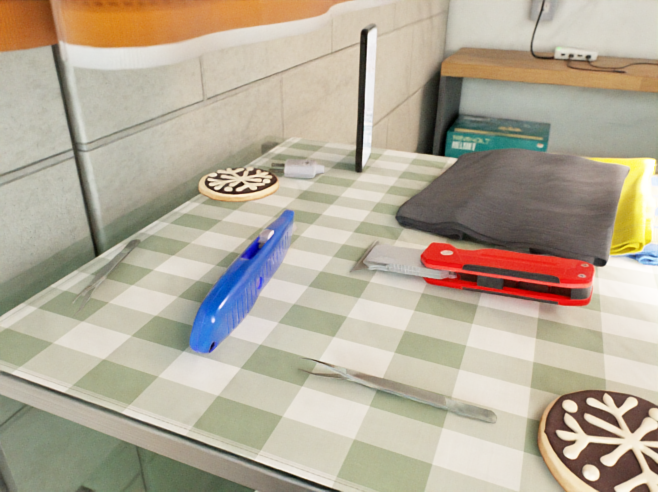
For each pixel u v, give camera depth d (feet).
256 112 2.534
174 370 1.070
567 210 1.585
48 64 1.449
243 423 0.950
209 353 1.117
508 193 1.660
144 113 1.830
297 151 2.296
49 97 1.471
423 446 0.909
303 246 1.537
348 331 1.188
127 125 1.765
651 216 1.578
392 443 0.914
